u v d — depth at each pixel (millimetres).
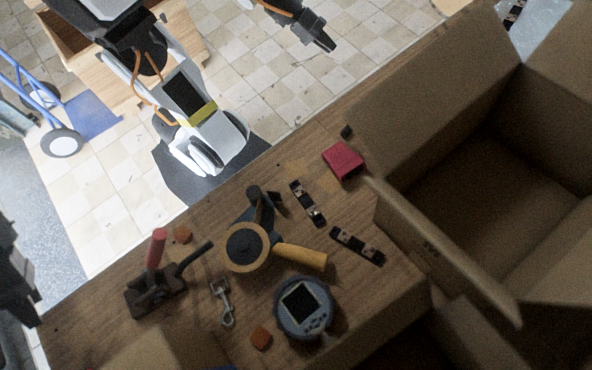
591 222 494
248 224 707
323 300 635
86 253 1673
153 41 903
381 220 681
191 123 1009
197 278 731
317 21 874
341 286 688
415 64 547
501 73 591
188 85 1023
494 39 583
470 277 378
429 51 552
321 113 859
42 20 1731
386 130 541
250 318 685
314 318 623
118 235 1690
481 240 685
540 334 612
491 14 580
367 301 670
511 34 883
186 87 1022
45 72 2223
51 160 1929
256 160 829
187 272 739
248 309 692
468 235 692
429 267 633
